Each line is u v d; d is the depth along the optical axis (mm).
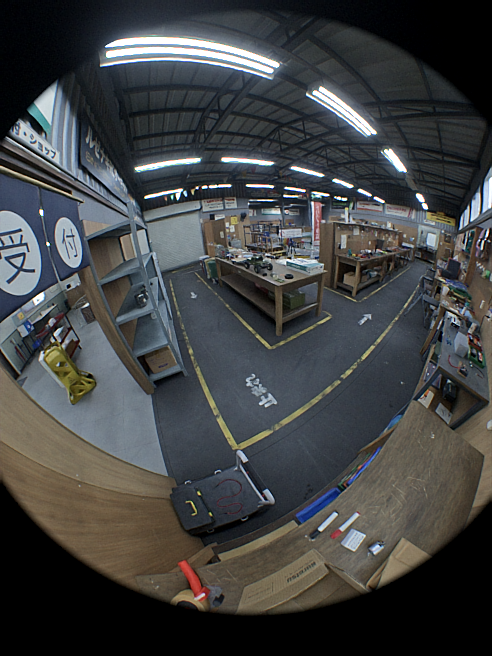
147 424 1171
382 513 161
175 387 1595
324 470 785
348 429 1034
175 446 1021
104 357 1985
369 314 2434
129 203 825
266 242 4998
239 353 2020
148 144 2034
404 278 3832
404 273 4246
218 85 879
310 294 3236
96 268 955
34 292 256
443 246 3943
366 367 1561
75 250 586
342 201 8054
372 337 1957
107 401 1315
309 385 1517
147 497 383
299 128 2402
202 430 1180
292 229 8467
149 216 4732
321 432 1074
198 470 856
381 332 2008
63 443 196
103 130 609
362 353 1752
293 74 622
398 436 394
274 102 1334
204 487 658
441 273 1927
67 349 1737
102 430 985
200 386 1613
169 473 796
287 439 1074
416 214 4586
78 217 590
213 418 1290
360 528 146
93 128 412
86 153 475
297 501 613
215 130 1562
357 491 274
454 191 1808
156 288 1715
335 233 2836
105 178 990
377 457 359
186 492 568
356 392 1330
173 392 1536
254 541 327
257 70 344
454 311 970
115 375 1686
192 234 6154
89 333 2638
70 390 1120
